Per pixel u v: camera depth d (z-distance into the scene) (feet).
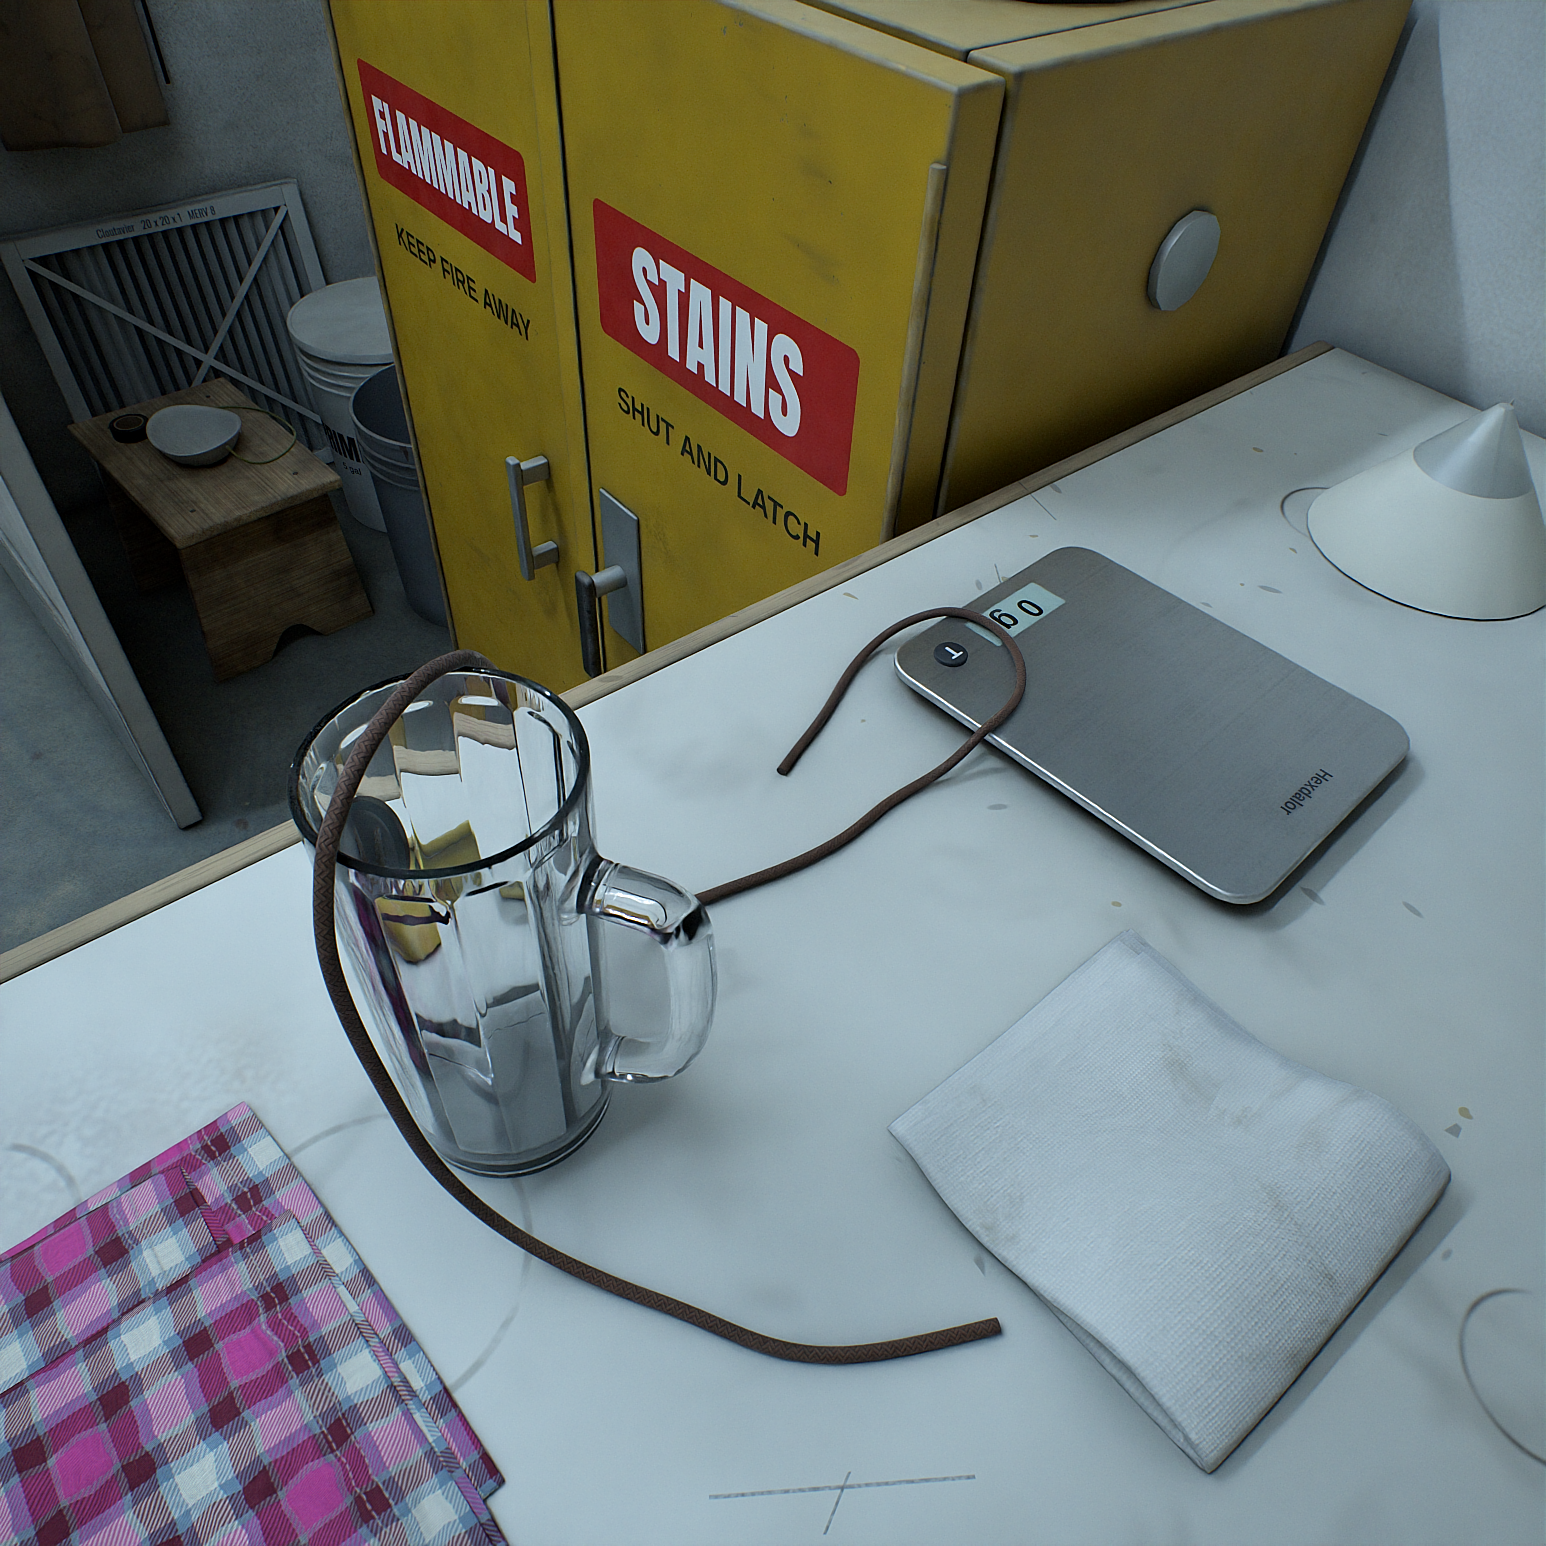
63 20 5.330
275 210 6.747
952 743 1.917
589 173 2.779
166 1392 1.170
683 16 2.280
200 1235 1.292
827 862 1.728
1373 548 2.264
